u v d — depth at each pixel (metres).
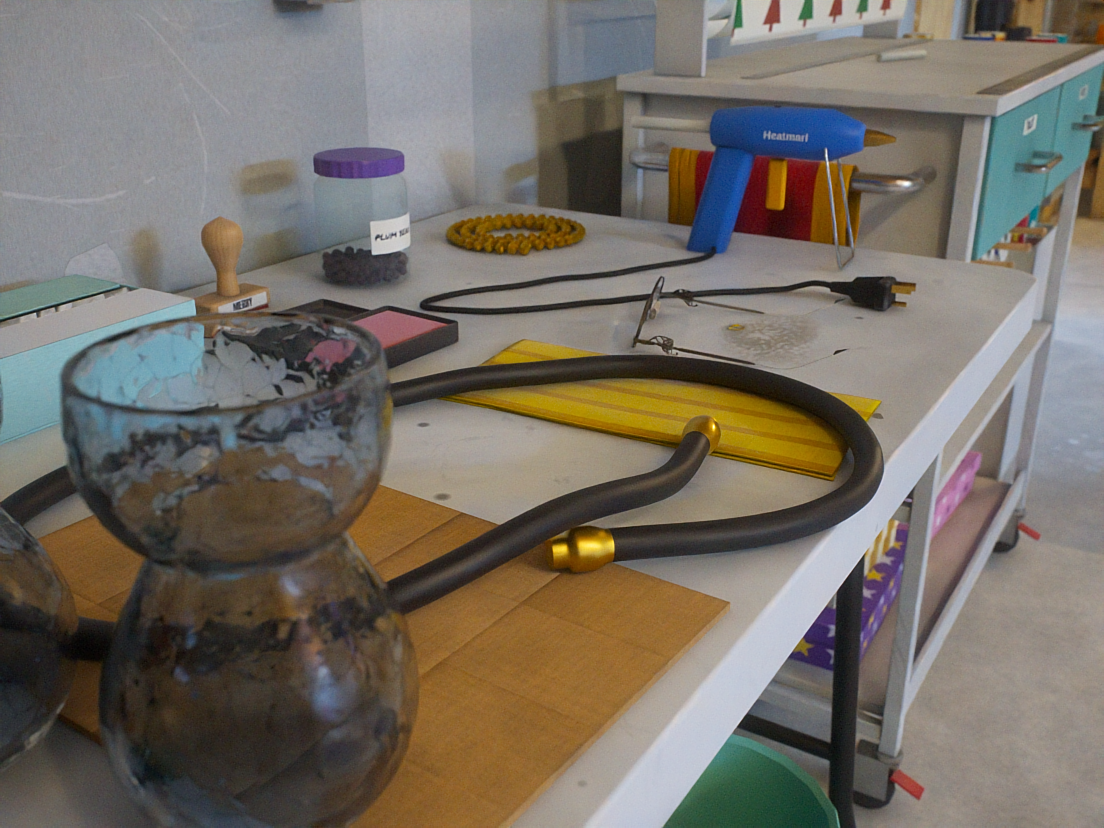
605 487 0.512
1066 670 1.705
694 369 0.730
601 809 0.373
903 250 1.184
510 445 0.649
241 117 0.984
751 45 1.896
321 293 0.942
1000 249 1.681
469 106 1.261
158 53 0.898
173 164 0.932
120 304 0.737
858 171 1.107
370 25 1.099
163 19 0.896
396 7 1.125
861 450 0.606
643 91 1.259
